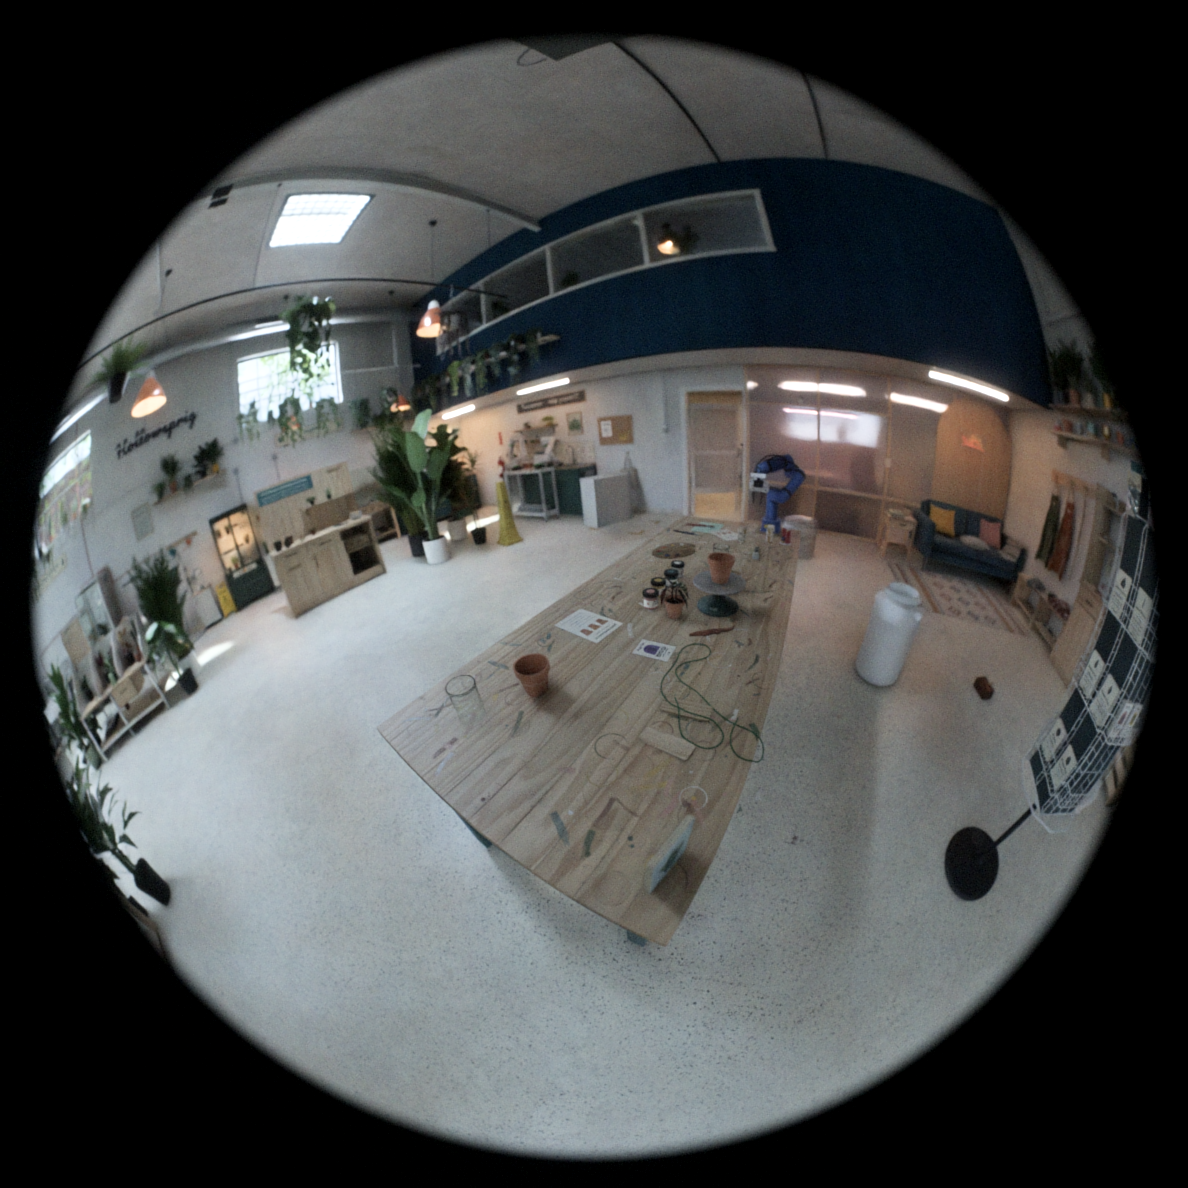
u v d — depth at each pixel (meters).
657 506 5.721
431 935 0.743
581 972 0.662
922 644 1.865
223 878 0.557
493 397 5.805
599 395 5.351
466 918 0.834
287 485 3.208
